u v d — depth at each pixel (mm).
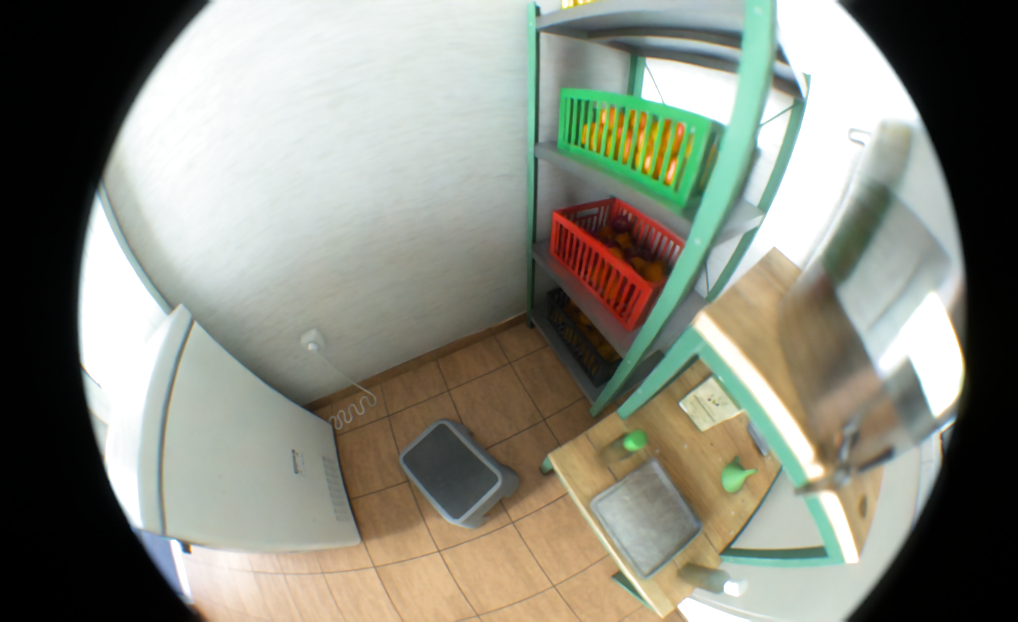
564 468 510
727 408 436
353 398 977
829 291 154
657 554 346
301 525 356
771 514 350
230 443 274
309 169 384
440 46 329
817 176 244
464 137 539
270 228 404
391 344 923
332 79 269
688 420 560
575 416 956
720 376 281
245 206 322
